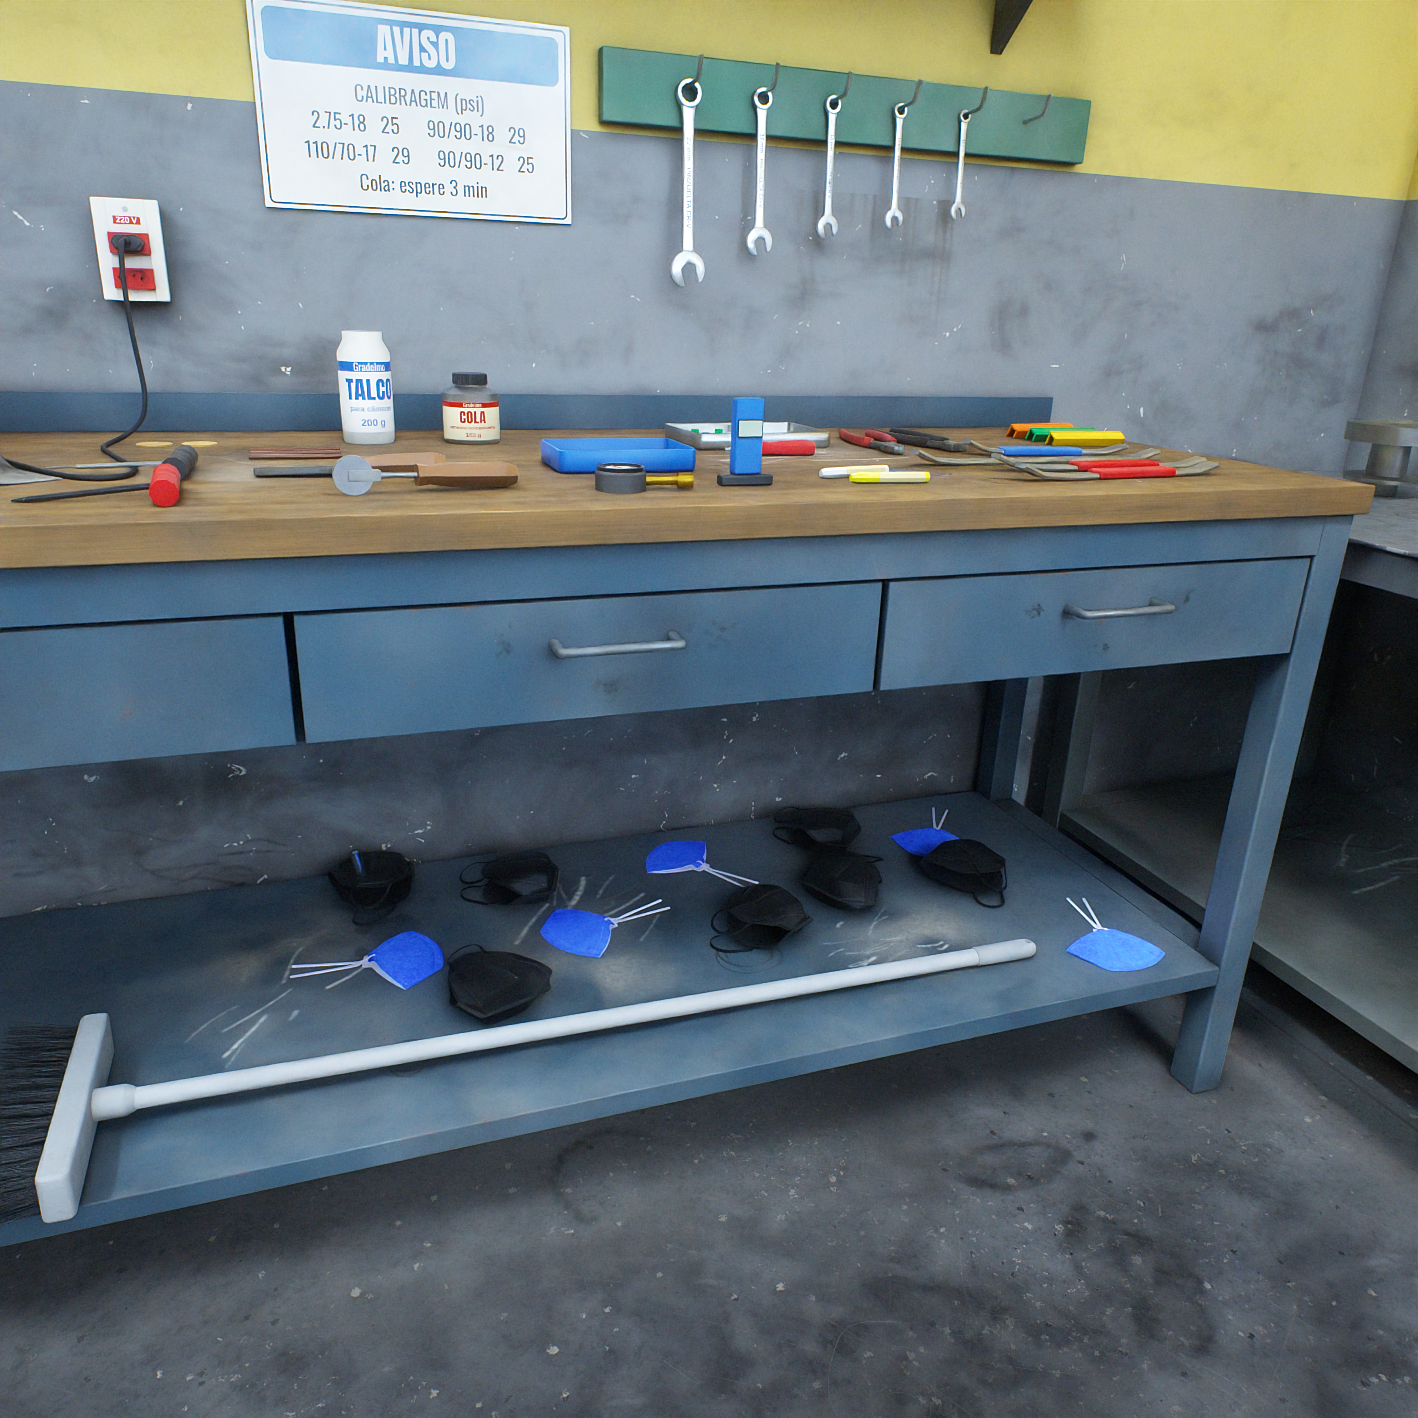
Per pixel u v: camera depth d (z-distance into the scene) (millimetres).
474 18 1408
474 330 1539
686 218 1544
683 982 1473
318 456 1244
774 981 1429
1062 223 1785
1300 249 1957
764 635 1124
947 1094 1606
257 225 1409
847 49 1580
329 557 952
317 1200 1381
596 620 1057
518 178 1488
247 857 1686
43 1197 1038
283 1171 1148
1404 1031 1455
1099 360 1895
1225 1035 1600
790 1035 1373
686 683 1113
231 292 1424
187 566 916
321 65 1370
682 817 1925
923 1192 1426
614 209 1547
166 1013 1375
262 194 1399
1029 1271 1313
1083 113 1710
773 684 1148
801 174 1618
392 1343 1196
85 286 1369
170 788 1612
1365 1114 1594
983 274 1769
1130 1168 1478
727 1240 1343
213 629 943
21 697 910
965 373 1818
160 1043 1320
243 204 1396
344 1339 1199
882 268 1709
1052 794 2086
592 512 1008
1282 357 2024
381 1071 1285
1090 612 1212
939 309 1764
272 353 1464
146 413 1426
